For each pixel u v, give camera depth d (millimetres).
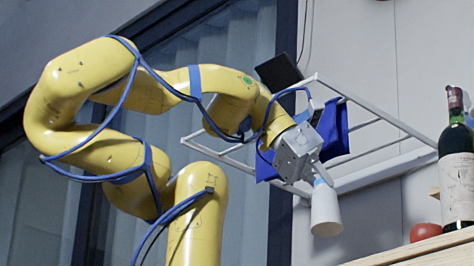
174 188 1544
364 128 2363
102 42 1486
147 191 1514
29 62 4151
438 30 2297
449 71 2219
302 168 1713
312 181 1724
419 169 2177
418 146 2206
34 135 1477
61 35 3991
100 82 1447
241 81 1636
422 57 2304
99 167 1470
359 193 2291
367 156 2318
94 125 1483
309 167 1731
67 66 1417
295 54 2723
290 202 2500
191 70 1607
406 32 2380
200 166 1532
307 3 2738
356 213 2274
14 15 4527
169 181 1623
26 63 4174
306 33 2688
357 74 2458
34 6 4365
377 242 2188
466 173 1452
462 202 1429
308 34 2679
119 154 1472
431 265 1398
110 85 1522
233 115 1659
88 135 1459
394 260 1450
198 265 1460
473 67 2167
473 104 2126
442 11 2311
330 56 2568
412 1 2406
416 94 2273
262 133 1695
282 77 2602
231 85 1618
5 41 4486
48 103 1428
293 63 2568
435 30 2305
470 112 2124
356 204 2285
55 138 1467
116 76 1474
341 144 1899
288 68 2574
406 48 2359
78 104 1438
